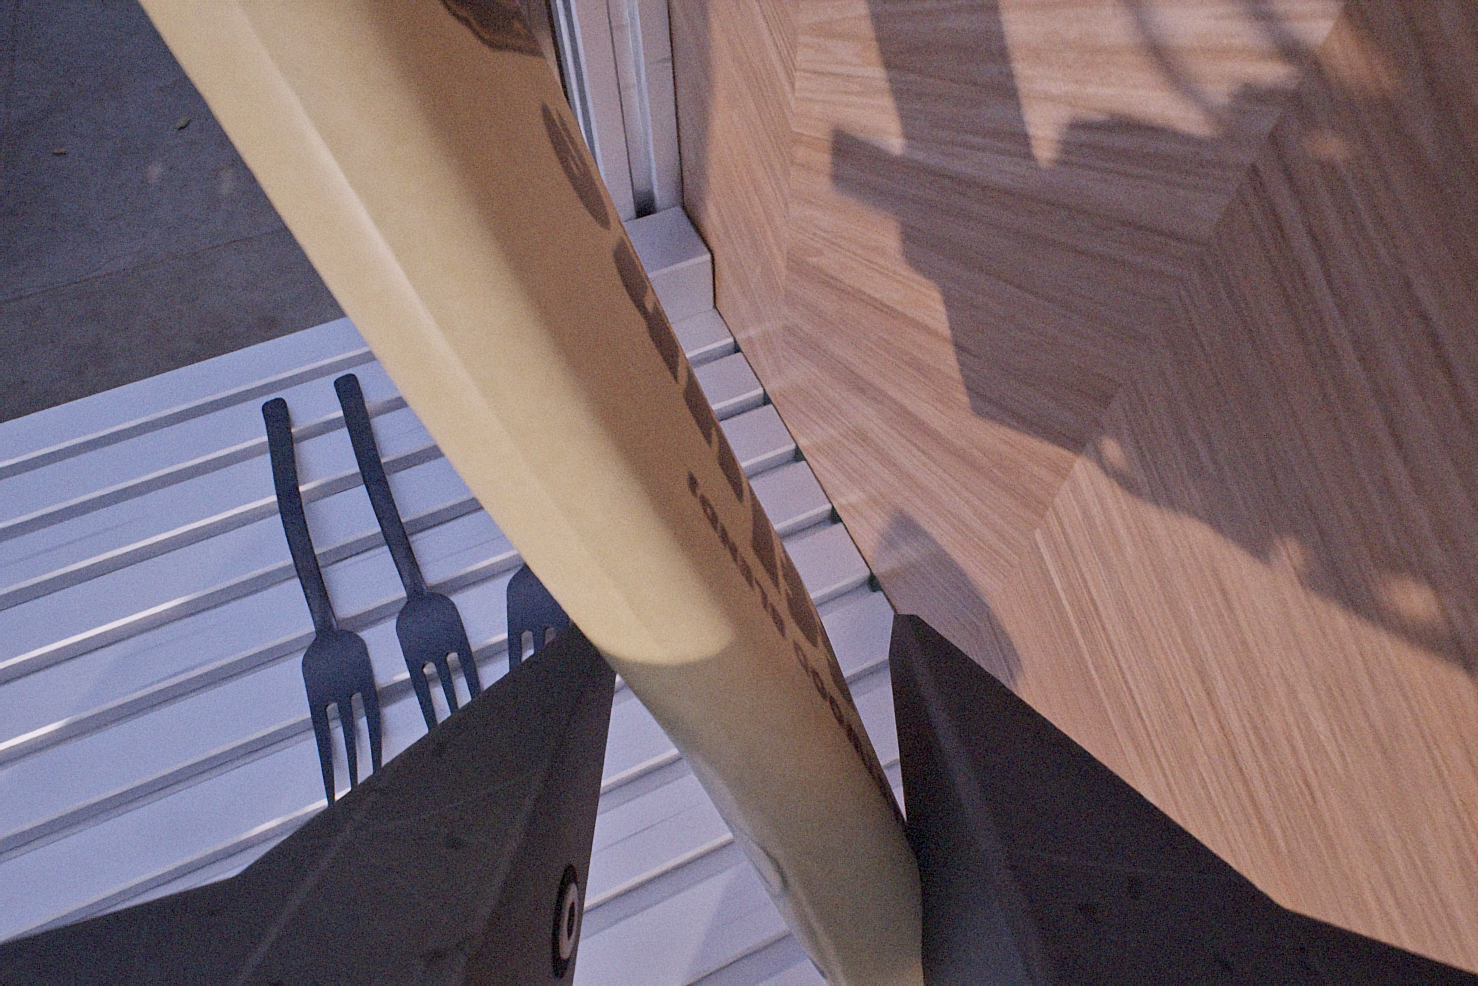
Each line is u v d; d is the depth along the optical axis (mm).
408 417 395
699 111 348
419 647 332
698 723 58
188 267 1729
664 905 284
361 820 57
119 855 295
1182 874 53
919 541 292
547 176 56
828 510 368
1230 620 163
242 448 389
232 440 389
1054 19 151
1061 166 163
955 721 70
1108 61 143
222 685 327
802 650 69
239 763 323
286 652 344
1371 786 145
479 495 51
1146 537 178
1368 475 125
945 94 189
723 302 415
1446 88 99
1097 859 54
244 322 1646
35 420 397
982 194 189
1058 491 202
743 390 400
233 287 1697
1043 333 186
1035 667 245
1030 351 193
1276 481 141
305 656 330
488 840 55
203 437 390
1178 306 148
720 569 58
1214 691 175
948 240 208
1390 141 106
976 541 252
